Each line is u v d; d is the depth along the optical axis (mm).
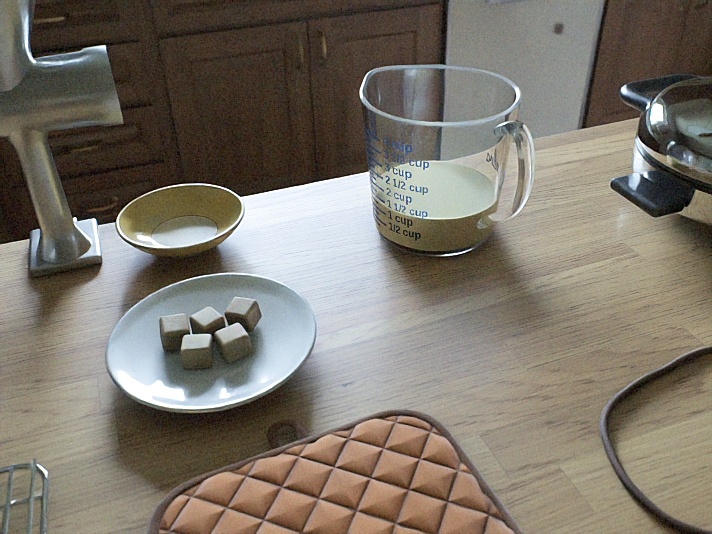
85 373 501
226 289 558
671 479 416
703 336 520
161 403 450
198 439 448
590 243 627
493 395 475
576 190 708
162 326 499
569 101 2556
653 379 484
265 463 418
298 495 398
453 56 2279
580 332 527
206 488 404
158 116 2056
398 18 2148
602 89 2594
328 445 428
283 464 417
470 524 380
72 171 2033
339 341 524
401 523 381
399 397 475
